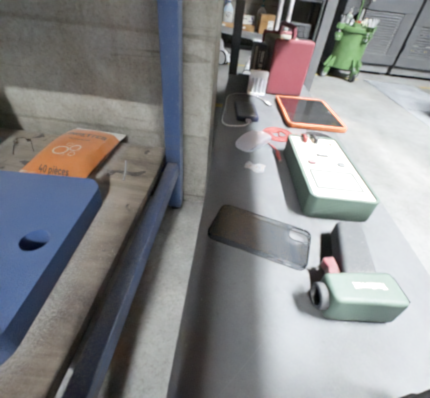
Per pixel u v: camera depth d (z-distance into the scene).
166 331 0.440
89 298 0.300
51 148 0.469
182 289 0.504
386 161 1.019
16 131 0.589
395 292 0.282
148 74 0.504
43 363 0.247
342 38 1.922
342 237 0.357
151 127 0.579
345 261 0.321
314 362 0.261
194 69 0.491
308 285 0.331
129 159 0.542
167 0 0.388
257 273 0.338
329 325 0.293
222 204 0.441
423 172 0.977
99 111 0.564
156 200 0.475
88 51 0.486
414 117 1.492
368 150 1.083
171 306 0.475
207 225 0.398
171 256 0.563
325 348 0.273
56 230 0.331
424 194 0.857
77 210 0.362
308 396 0.238
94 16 0.448
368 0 1.786
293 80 0.929
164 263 0.547
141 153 0.566
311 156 0.514
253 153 0.594
